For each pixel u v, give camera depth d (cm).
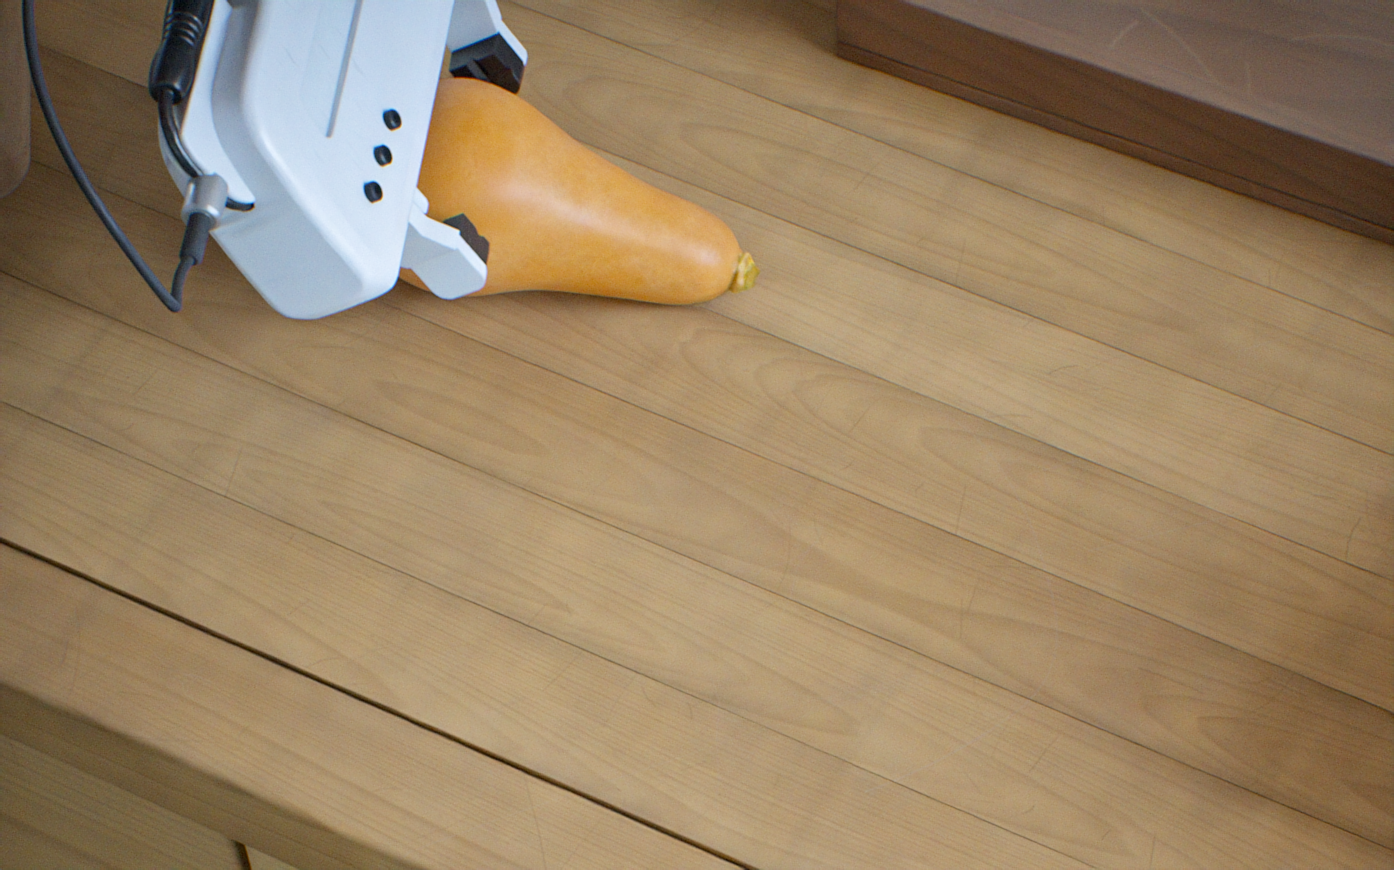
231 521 110.4
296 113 100.2
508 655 107.7
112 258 115.8
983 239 115.8
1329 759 105.4
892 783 105.2
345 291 102.2
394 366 113.4
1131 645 107.6
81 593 109.1
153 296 115.0
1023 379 112.8
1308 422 111.8
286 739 106.2
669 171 117.4
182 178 100.1
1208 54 118.8
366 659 107.7
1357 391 112.4
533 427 112.1
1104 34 119.3
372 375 113.2
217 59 100.0
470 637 108.0
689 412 112.3
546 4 121.3
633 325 114.1
